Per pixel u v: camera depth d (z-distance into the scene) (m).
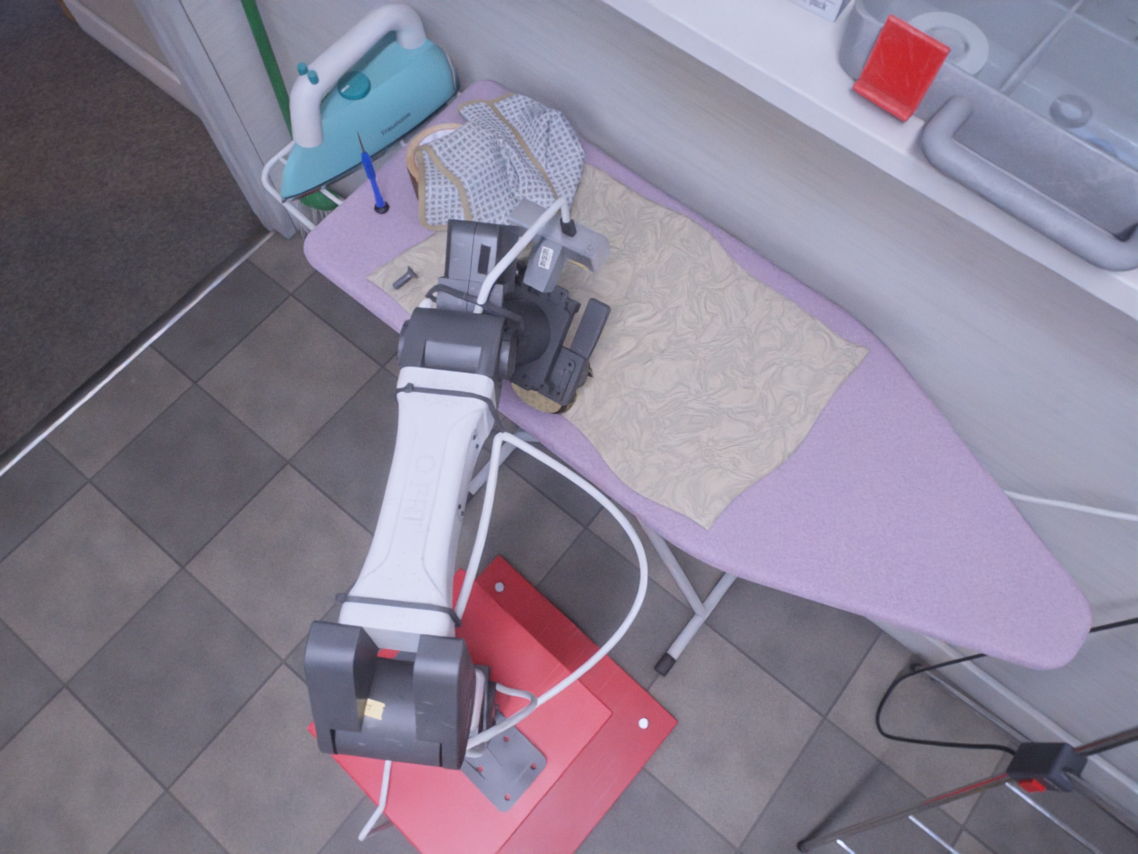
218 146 1.780
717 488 0.895
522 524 1.781
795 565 0.866
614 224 1.019
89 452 1.838
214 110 1.649
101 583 1.733
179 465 1.828
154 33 1.500
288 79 1.631
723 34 0.539
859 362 0.950
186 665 1.673
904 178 0.519
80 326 1.952
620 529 1.778
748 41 0.537
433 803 0.863
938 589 0.857
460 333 0.573
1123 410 0.847
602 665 1.663
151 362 1.919
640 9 0.559
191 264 2.015
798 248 0.989
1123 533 0.994
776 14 0.545
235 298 1.982
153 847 1.555
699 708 1.646
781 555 0.870
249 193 1.906
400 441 0.537
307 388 1.897
